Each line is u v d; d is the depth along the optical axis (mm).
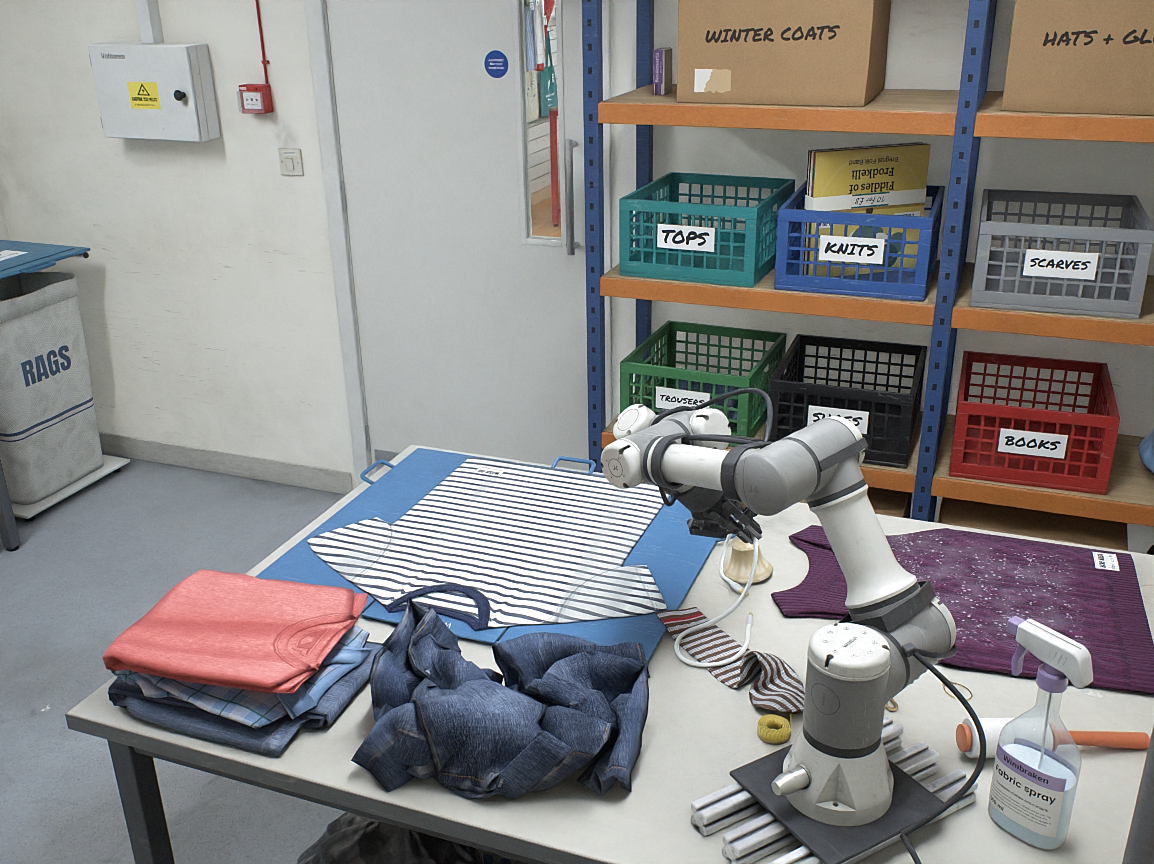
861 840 1257
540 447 3748
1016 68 2427
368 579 1849
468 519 2038
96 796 2658
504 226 3489
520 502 2097
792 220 2703
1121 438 2993
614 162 3279
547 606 1761
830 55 2548
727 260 3006
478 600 1780
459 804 1375
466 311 3654
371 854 1683
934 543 1924
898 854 1287
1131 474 2790
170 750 1501
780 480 1259
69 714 1556
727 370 3396
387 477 2219
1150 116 2354
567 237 3361
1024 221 2932
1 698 3019
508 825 1341
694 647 1667
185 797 2649
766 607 1774
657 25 3087
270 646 1548
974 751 1407
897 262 2874
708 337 3321
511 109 3335
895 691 1272
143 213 3988
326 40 3464
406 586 1826
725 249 3117
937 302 2630
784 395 3108
